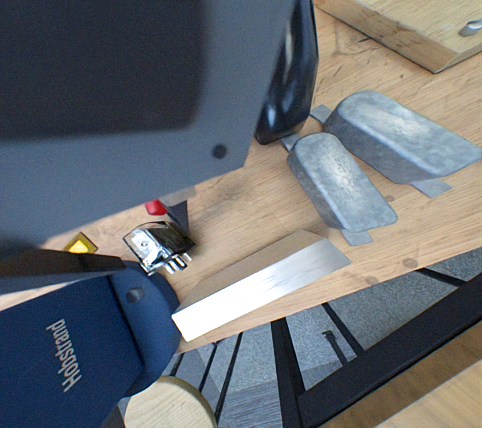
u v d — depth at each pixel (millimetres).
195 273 135
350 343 347
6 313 76
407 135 93
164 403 373
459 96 117
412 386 92
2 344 70
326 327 830
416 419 85
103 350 95
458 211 105
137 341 113
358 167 96
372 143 103
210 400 883
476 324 96
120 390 90
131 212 160
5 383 65
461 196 106
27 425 63
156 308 118
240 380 870
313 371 809
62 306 94
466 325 99
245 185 140
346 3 137
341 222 94
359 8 132
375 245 111
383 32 130
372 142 103
